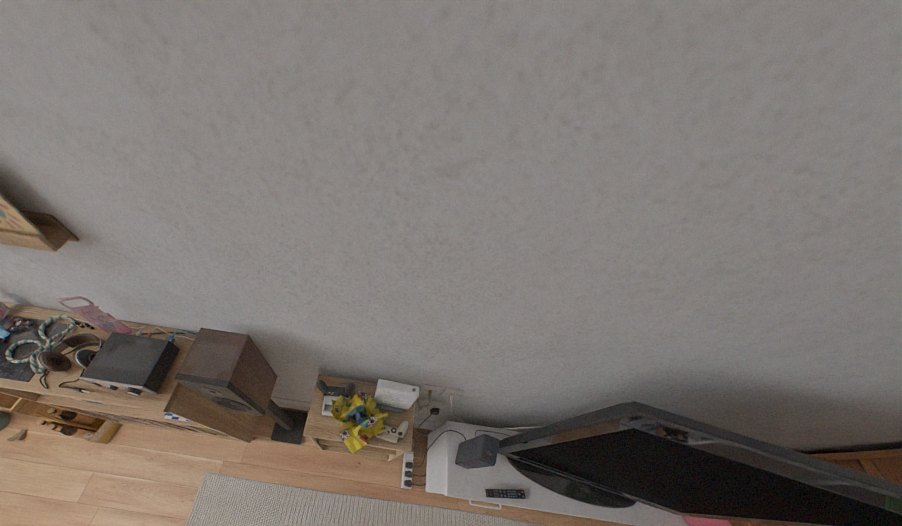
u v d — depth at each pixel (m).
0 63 0.291
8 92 0.315
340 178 0.351
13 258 0.616
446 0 0.214
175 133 0.330
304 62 0.257
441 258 0.445
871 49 0.207
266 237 0.457
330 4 0.224
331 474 1.417
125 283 0.645
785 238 0.341
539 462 0.985
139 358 0.702
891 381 0.573
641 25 0.212
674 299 0.455
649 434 0.560
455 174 0.327
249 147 0.332
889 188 0.281
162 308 0.730
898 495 0.473
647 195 0.319
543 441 0.784
